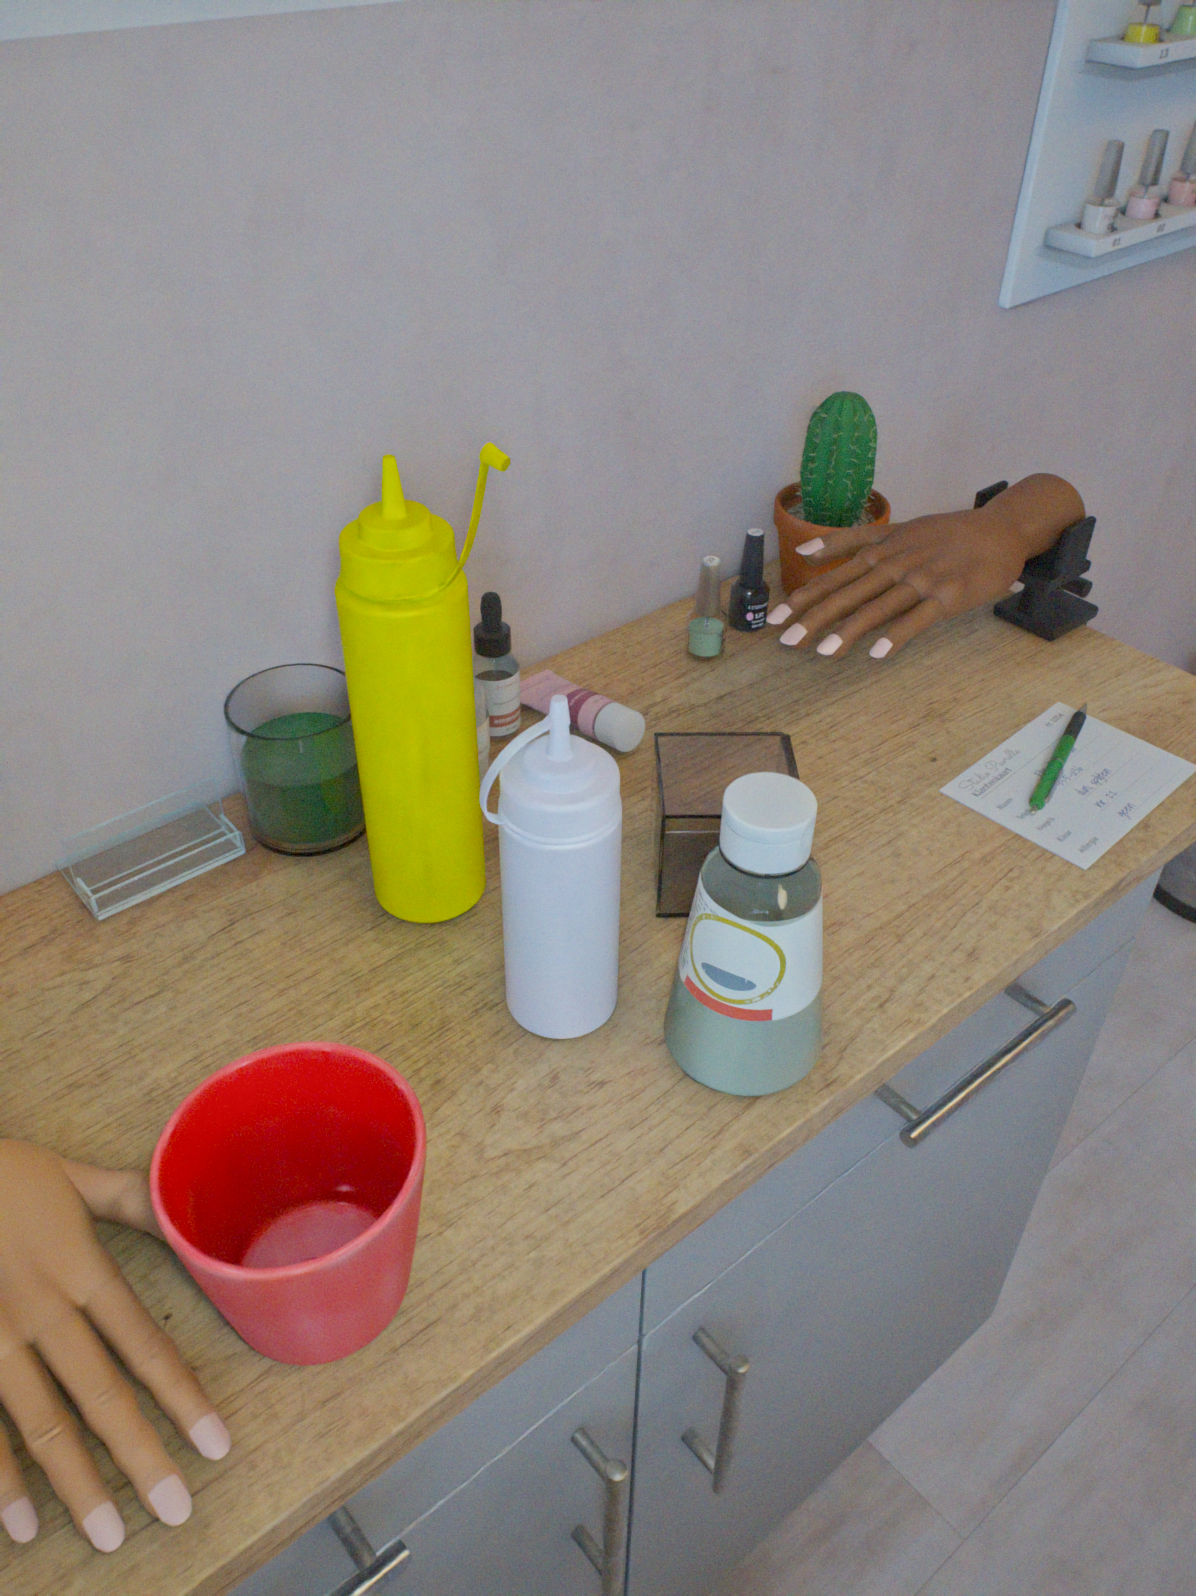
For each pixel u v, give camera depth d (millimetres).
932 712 904
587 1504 789
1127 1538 1227
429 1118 629
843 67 878
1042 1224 1491
